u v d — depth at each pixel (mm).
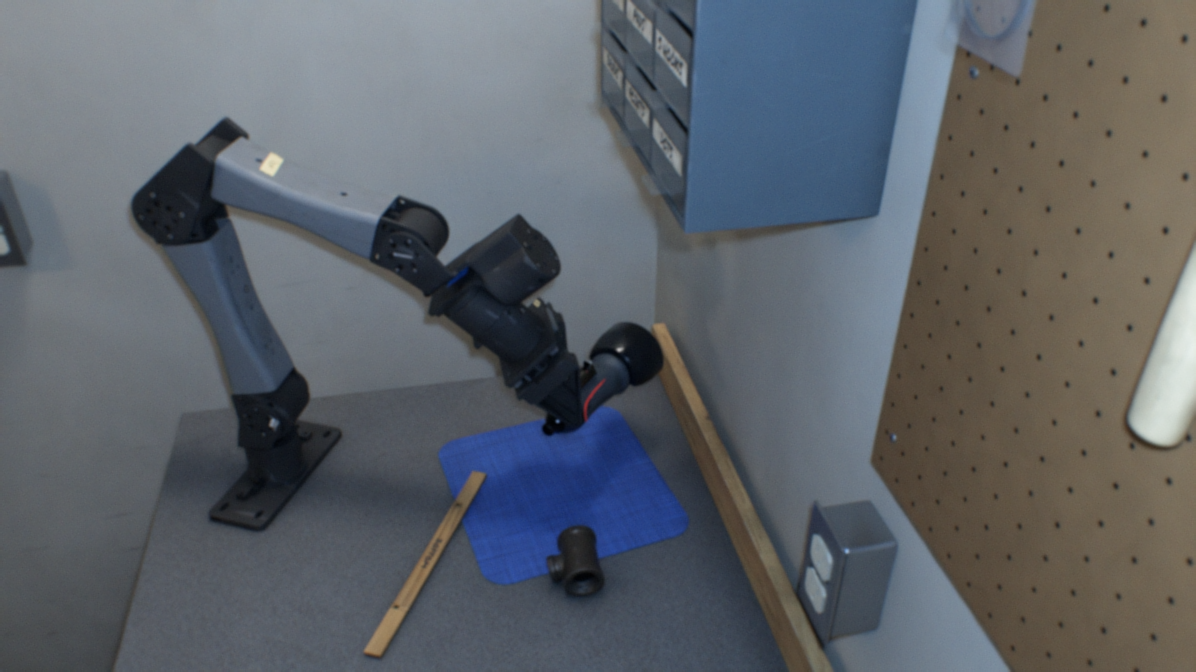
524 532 1113
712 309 1194
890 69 665
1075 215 476
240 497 1143
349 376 1457
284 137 1240
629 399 1331
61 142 1188
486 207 1351
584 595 1031
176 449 1238
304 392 1137
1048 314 505
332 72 1208
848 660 887
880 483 779
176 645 979
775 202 704
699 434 1190
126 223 1259
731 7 618
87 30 1125
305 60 1193
